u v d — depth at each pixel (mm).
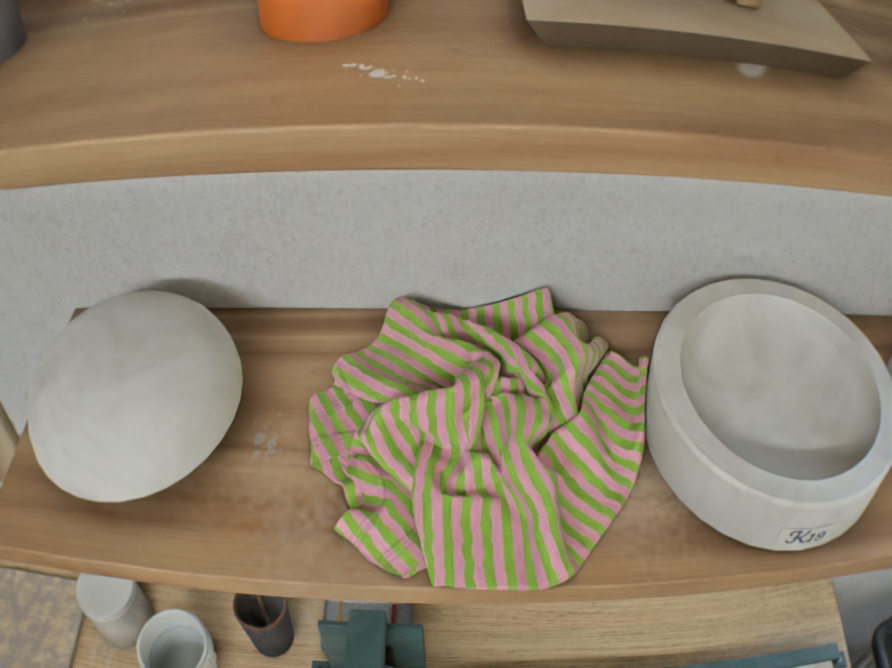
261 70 351
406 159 323
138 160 322
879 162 311
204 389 553
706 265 674
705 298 631
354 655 740
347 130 314
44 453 520
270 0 365
